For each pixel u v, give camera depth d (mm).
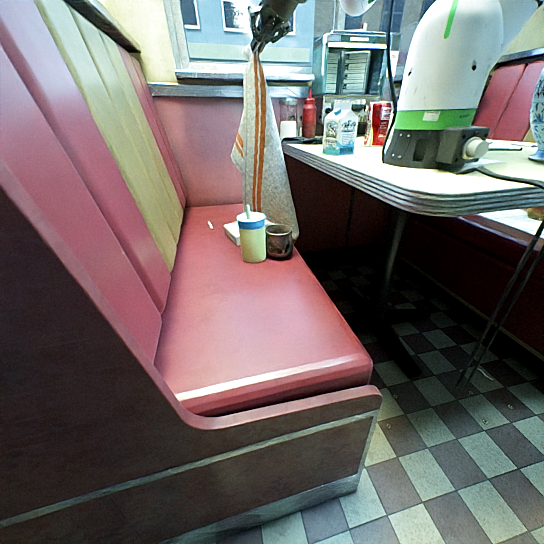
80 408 317
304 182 1371
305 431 475
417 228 1387
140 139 670
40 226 217
